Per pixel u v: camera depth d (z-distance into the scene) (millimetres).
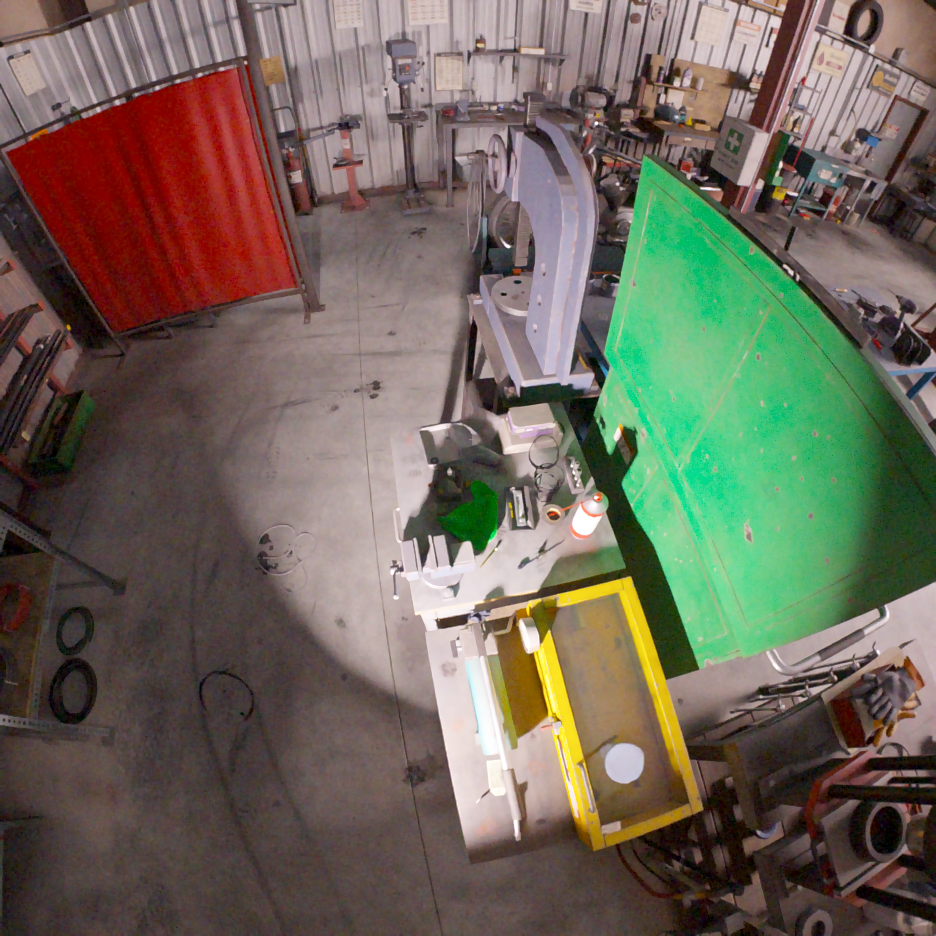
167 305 2718
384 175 4231
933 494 327
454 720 1007
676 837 1238
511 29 3087
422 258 3515
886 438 382
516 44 3222
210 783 1462
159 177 1970
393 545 2121
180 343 2981
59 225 1943
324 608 1939
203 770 1490
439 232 3781
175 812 1368
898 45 2977
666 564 1092
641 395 1035
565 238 1002
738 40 3138
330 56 3033
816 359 471
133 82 2632
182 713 1619
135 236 2216
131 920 1061
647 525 1176
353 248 3639
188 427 2520
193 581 1977
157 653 1761
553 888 1285
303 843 1364
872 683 826
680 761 817
